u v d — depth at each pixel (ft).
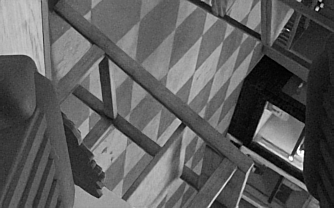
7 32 1.167
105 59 6.376
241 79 15.676
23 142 0.338
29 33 1.236
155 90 6.050
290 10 8.016
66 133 0.959
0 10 1.109
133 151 11.294
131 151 11.194
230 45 13.033
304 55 15.114
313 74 0.374
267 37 7.958
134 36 8.539
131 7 7.953
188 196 18.084
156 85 6.073
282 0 6.726
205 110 14.212
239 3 11.945
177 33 9.919
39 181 0.355
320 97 0.370
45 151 0.370
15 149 0.331
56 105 0.382
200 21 10.557
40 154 0.364
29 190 0.336
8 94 0.346
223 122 16.619
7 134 0.344
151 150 7.194
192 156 15.644
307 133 0.395
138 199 5.967
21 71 0.359
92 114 8.765
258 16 13.739
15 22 1.172
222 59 13.088
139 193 5.878
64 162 0.398
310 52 15.183
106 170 10.586
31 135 0.351
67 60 7.257
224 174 5.765
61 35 6.817
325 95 0.364
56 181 0.394
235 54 13.798
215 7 8.157
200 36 10.997
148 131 11.410
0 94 0.346
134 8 8.046
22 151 0.334
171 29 9.596
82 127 8.710
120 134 10.209
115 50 6.194
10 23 1.159
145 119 10.889
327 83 0.365
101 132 7.358
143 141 7.260
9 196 0.307
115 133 9.981
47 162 0.382
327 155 0.372
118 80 8.904
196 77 12.163
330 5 15.720
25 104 0.351
